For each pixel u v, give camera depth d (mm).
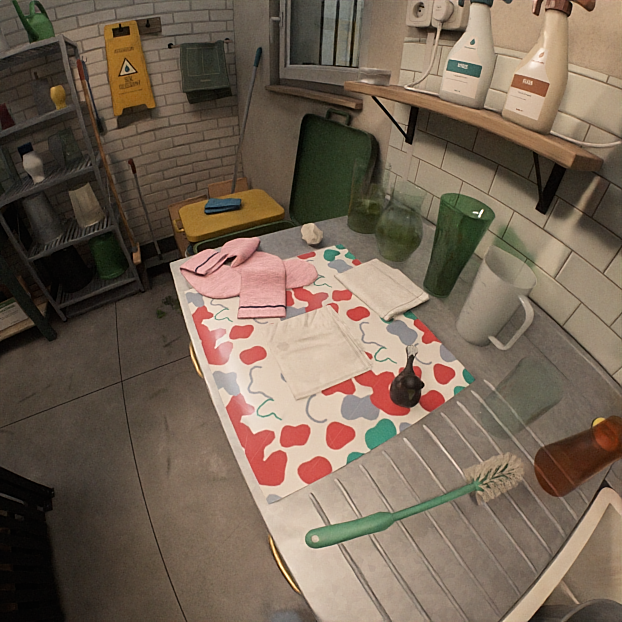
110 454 1165
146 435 1255
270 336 546
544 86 276
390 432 433
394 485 379
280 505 357
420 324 589
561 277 478
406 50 562
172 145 1734
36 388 1342
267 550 966
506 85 413
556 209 441
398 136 728
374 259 735
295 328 564
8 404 1240
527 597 247
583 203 387
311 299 626
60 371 1441
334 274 672
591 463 372
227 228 1312
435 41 485
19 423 1178
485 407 463
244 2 1109
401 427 438
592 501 328
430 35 485
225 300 615
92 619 662
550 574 262
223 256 692
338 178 1020
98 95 1255
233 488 1132
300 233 808
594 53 254
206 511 1053
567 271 462
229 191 1986
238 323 573
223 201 1407
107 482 1072
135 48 1140
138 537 935
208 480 1145
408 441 421
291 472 388
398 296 631
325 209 1145
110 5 927
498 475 330
